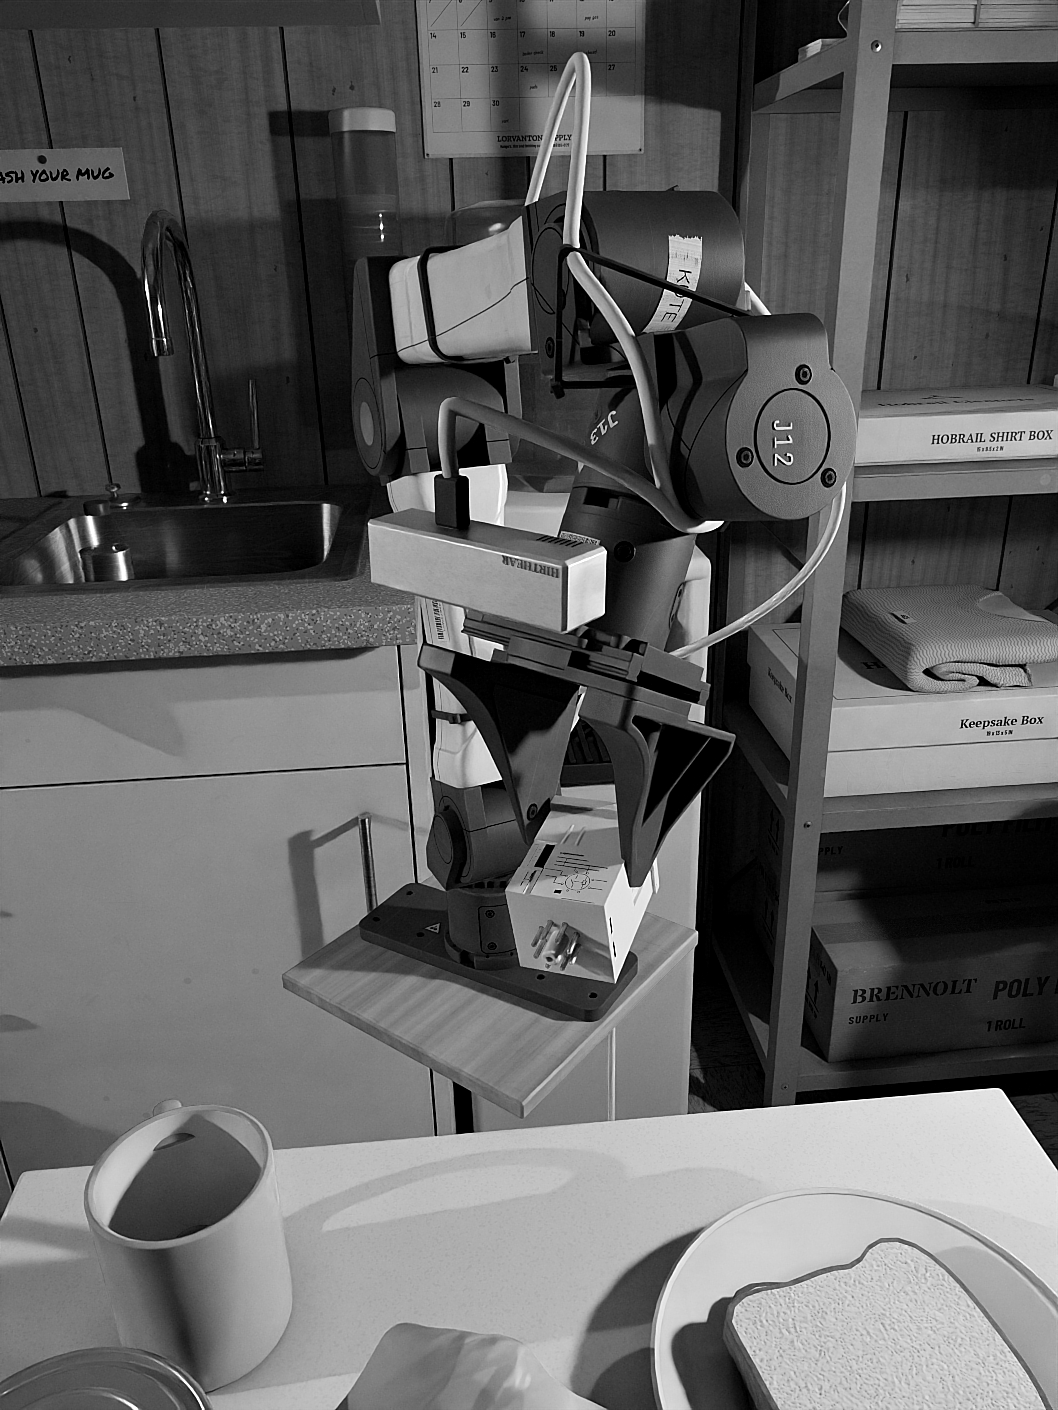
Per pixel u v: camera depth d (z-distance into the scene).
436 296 0.565
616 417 0.429
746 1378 0.460
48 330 1.437
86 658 0.998
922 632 1.402
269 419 1.506
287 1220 0.570
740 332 0.355
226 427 1.505
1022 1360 0.456
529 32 1.349
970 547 1.673
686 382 0.388
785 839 1.397
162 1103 0.534
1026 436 1.235
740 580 1.643
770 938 1.757
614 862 0.461
